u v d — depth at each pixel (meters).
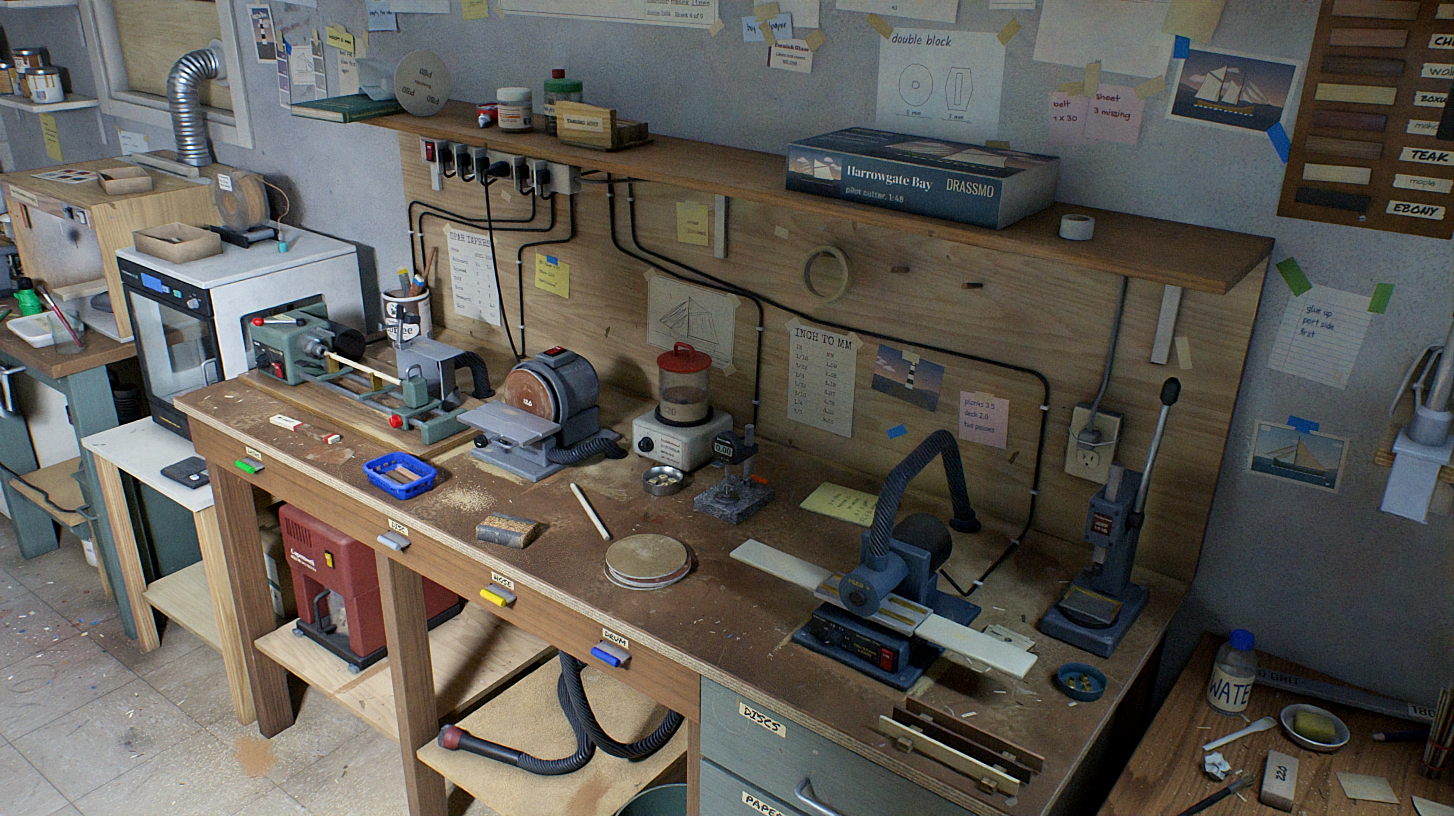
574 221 2.217
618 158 1.831
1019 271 1.667
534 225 2.293
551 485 1.903
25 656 2.827
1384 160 1.352
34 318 2.737
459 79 2.330
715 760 1.535
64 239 2.968
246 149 2.926
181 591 2.800
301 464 1.970
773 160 1.843
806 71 1.806
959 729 1.333
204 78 2.896
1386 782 1.398
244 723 2.598
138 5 3.108
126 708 2.653
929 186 1.500
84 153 3.517
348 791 2.420
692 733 1.580
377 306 2.790
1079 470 1.687
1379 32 1.310
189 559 3.037
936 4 1.635
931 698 1.406
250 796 2.401
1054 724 1.365
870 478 1.951
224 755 2.514
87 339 2.702
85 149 3.503
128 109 3.219
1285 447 1.538
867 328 1.869
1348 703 1.523
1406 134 1.329
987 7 1.594
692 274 2.070
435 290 2.574
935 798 1.303
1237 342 1.506
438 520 1.787
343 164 2.682
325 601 2.478
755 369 2.051
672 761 2.134
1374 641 1.551
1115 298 1.590
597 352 2.302
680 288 2.100
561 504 1.843
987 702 1.401
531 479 1.908
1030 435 1.745
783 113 1.865
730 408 2.122
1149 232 1.467
